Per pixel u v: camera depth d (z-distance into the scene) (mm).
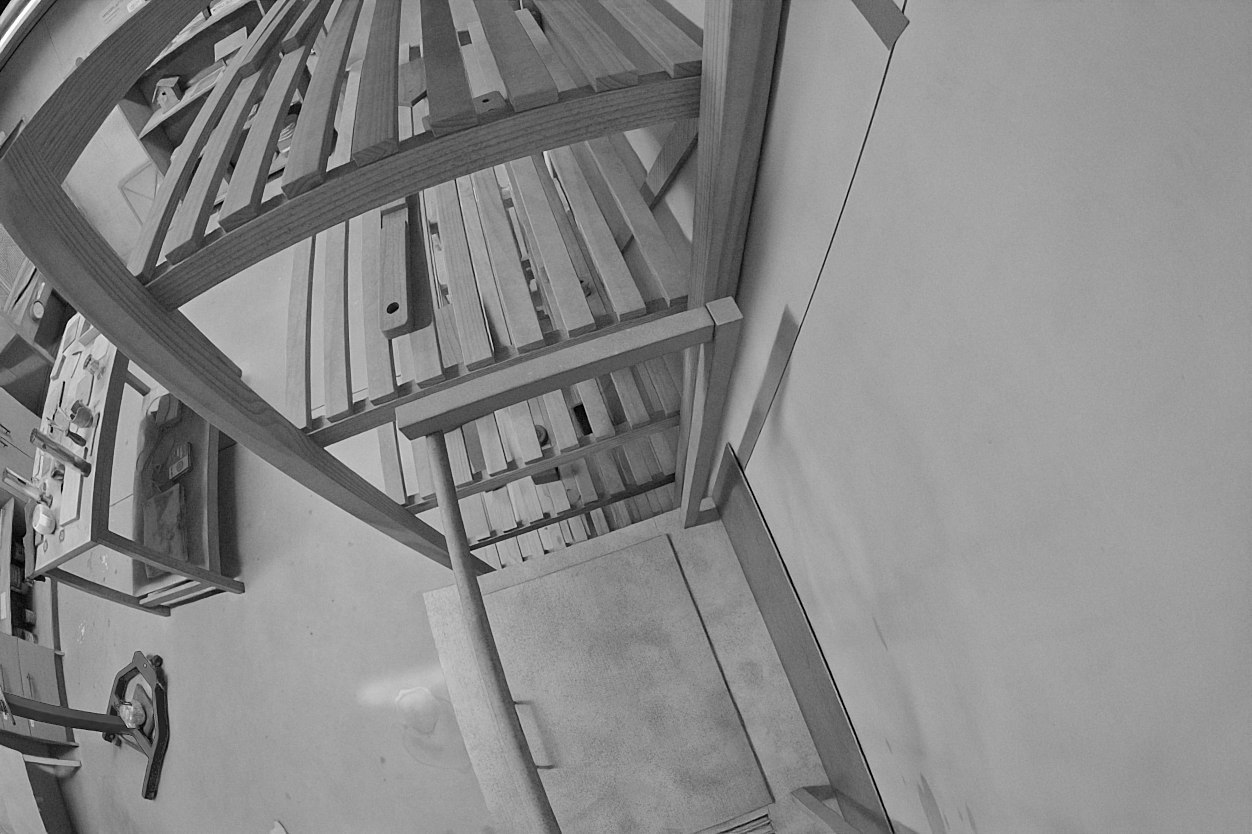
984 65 160
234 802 1322
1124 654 172
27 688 999
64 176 167
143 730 1354
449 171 337
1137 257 131
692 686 843
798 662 749
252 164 303
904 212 257
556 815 746
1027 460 226
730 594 915
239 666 1578
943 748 373
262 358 2185
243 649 1609
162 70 1808
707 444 622
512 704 316
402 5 1820
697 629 884
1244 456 101
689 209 593
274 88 366
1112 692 180
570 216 1406
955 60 173
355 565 1773
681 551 949
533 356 574
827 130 291
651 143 633
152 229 286
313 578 1747
